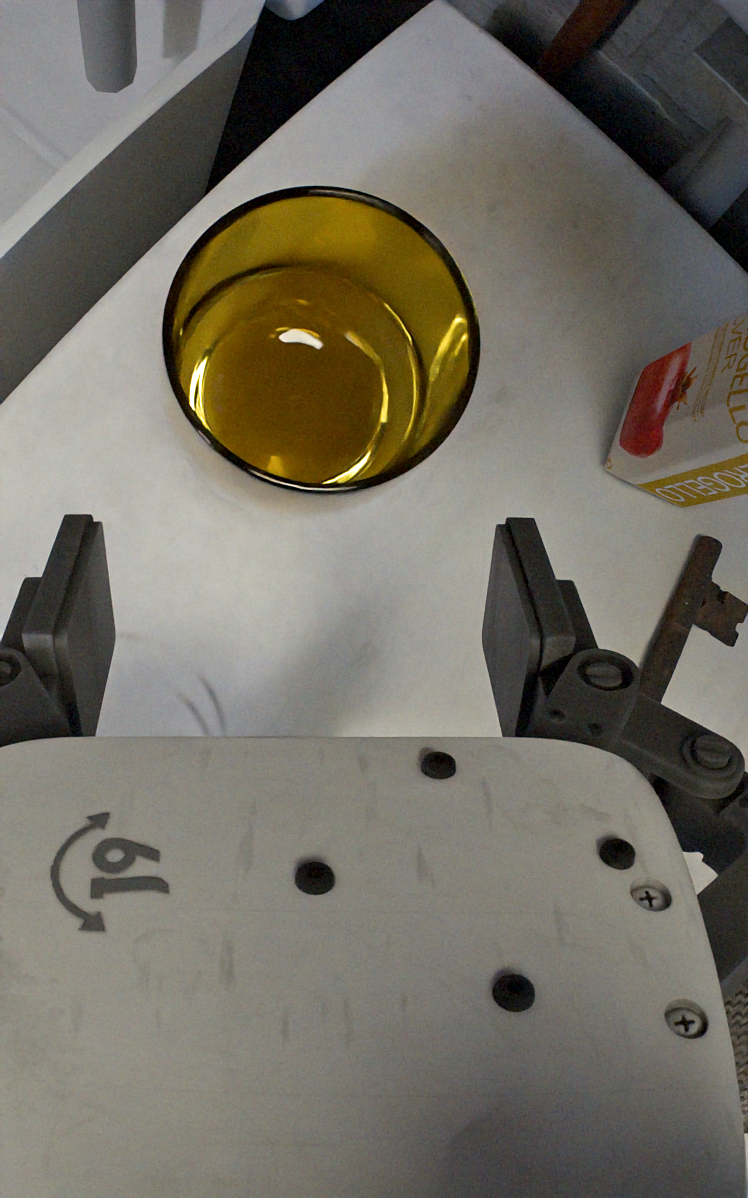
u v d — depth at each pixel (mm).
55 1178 78
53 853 114
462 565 329
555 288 339
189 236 315
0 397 430
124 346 310
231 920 106
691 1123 89
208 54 307
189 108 331
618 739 157
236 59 327
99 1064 90
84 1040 92
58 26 440
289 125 323
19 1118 84
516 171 337
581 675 164
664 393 298
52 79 501
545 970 104
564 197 341
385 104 329
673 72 385
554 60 390
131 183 349
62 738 133
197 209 316
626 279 344
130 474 309
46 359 306
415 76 332
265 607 316
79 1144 82
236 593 315
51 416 305
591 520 338
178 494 312
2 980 98
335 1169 82
